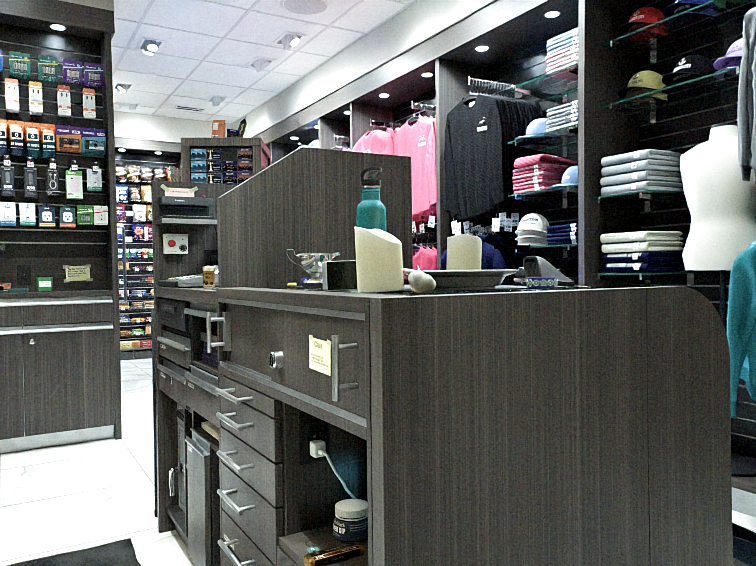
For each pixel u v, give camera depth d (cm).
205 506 193.3
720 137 280.3
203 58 553.6
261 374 146.6
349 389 102.8
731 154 272.4
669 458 129.5
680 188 312.8
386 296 100.7
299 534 136.4
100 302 383.1
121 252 751.0
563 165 361.1
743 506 262.8
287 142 698.8
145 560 226.4
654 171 302.9
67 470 331.4
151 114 747.9
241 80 618.0
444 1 413.6
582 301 116.8
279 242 179.2
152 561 225.5
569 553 115.9
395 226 198.1
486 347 105.8
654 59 333.4
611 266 317.6
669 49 326.4
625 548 123.3
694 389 133.2
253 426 146.8
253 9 452.9
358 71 514.4
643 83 314.6
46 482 313.3
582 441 117.3
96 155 397.2
